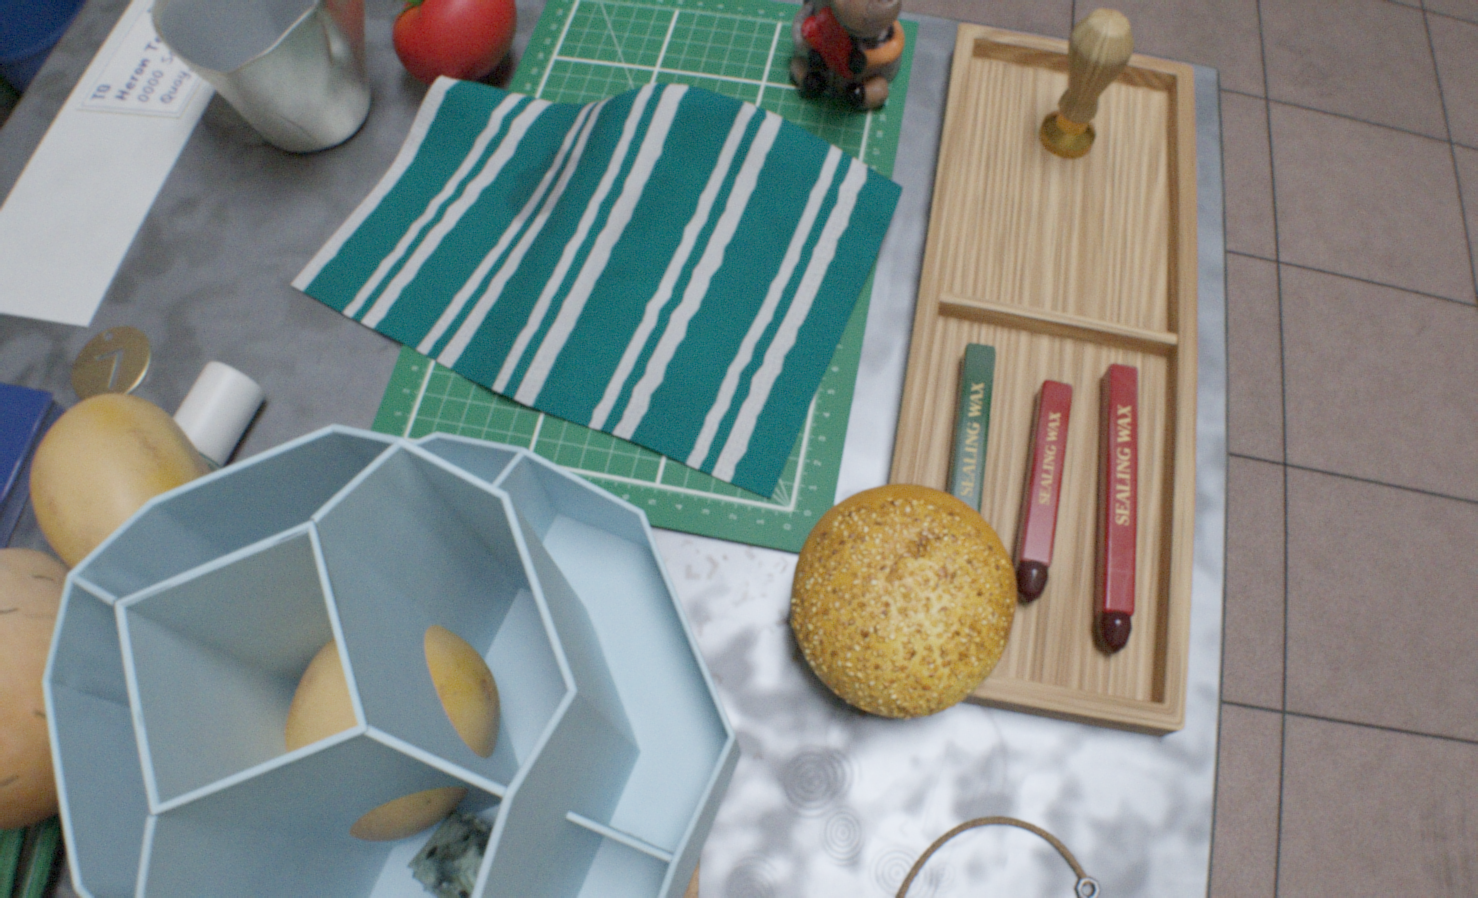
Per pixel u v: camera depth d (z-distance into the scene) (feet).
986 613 0.938
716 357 1.206
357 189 1.332
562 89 1.384
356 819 0.768
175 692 0.637
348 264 1.276
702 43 1.418
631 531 1.026
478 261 1.260
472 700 0.805
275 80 1.153
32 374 1.224
